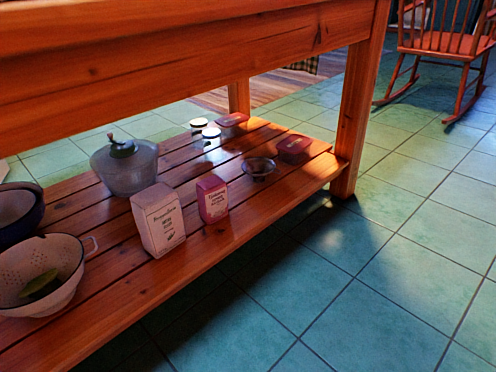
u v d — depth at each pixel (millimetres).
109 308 813
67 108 515
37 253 888
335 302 1041
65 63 489
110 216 1116
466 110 2195
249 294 1080
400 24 2037
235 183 1252
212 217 1043
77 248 877
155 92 612
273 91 2744
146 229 874
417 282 1091
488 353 889
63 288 747
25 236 998
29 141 496
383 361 883
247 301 1058
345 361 887
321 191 1542
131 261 940
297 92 2715
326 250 1228
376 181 1592
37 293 825
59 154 1969
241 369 881
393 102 2439
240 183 1250
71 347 732
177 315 1026
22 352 727
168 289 860
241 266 1181
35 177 1758
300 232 1316
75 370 897
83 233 1054
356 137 1294
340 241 1264
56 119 510
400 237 1269
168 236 931
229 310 1033
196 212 1115
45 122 501
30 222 981
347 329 963
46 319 794
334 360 890
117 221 1092
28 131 490
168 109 2516
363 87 1175
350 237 1280
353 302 1038
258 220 1066
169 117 2380
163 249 941
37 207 997
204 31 634
